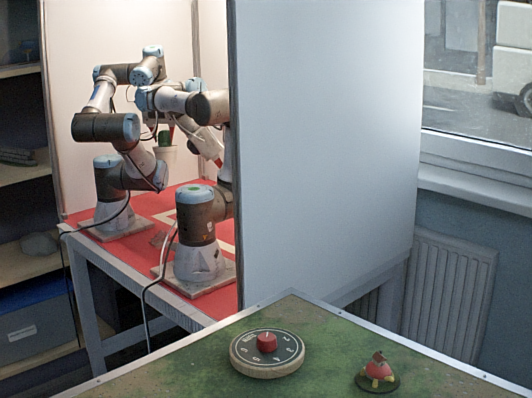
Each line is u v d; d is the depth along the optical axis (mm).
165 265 1244
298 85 968
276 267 1044
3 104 1923
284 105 956
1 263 1876
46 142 2094
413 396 603
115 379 650
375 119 1159
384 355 689
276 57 915
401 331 1663
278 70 925
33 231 2139
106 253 1426
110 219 1504
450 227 1496
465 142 1429
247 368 654
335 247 1164
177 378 655
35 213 2129
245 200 944
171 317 1185
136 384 641
